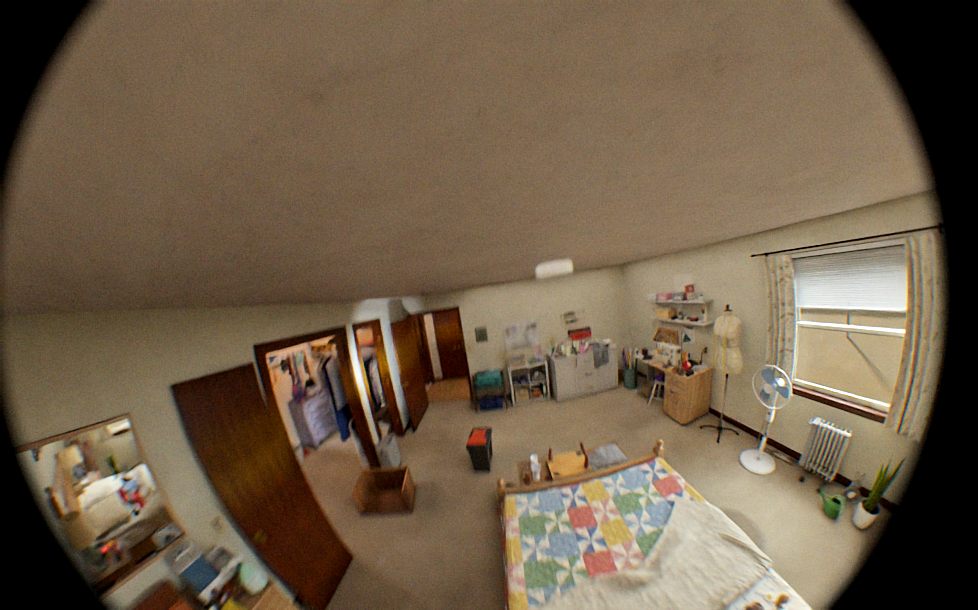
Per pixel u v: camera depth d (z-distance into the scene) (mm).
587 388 3386
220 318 921
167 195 119
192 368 679
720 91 100
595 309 3941
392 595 735
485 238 690
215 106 78
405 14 73
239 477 674
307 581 588
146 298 356
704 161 240
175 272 300
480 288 4145
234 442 753
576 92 150
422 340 5799
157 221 140
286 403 2676
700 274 2006
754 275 1246
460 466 2296
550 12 76
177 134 74
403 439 3010
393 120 168
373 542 1210
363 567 943
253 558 484
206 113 77
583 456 1554
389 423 3329
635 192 398
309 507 991
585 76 129
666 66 98
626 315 3875
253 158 148
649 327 3205
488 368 4119
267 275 582
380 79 120
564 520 935
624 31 79
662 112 157
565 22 82
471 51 109
